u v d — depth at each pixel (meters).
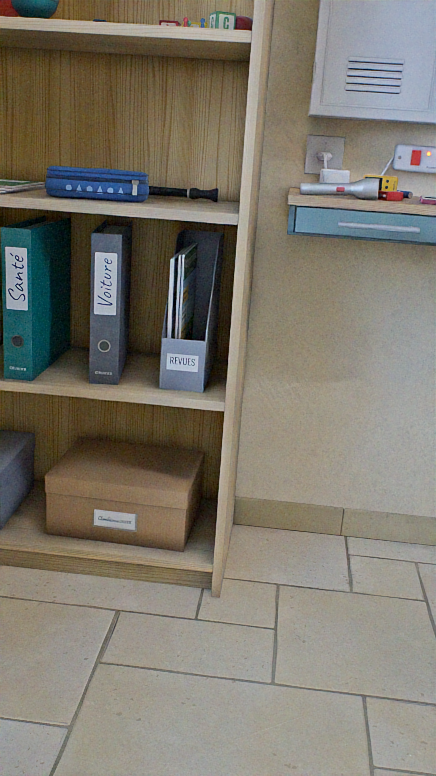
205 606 1.669
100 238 1.533
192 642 1.546
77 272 1.849
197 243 1.757
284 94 1.710
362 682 1.464
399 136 1.712
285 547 1.938
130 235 1.758
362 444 1.940
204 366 1.602
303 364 1.893
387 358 1.866
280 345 1.884
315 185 1.493
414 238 1.467
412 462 1.940
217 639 1.561
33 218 1.821
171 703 1.375
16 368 1.611
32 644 1.507
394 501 1.977
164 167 1.754
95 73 1.708
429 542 1.991
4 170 1.794
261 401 1.933
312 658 1.523
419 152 1.679
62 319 1.793
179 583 1.737
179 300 1.594
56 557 1.750
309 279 1.828
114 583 1.731
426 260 1.787
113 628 1.573
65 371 1.698
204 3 1.642
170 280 1.574
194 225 1.786
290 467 1.979
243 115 1.702
